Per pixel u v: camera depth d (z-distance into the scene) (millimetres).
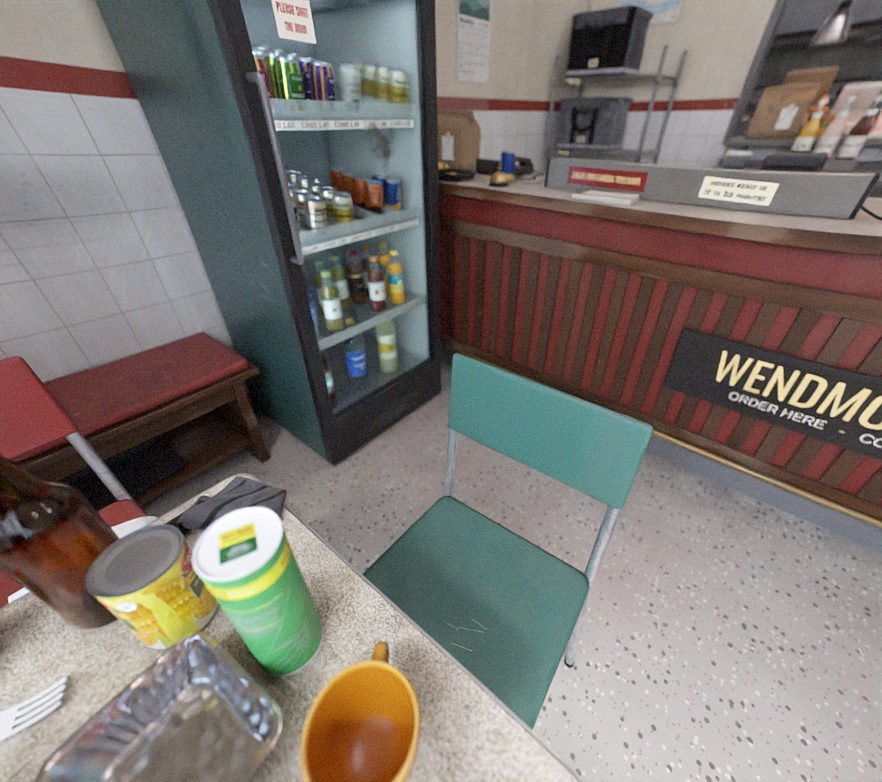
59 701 380
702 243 1248
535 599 726
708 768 916
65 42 1125
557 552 1344
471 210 1723
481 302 1910
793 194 1183
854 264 1066
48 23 1097
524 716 586
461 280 1926
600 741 944
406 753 339
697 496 1544
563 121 2903
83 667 409
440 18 1974
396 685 345
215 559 308
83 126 1193
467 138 1967
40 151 1152
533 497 1535
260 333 1477
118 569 375
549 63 2772
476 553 802
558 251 1547
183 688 387
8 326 1224
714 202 1302
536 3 2462
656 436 1593
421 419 1913
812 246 1057
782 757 938
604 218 1396
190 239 1486
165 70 1068
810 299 1140
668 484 1593
